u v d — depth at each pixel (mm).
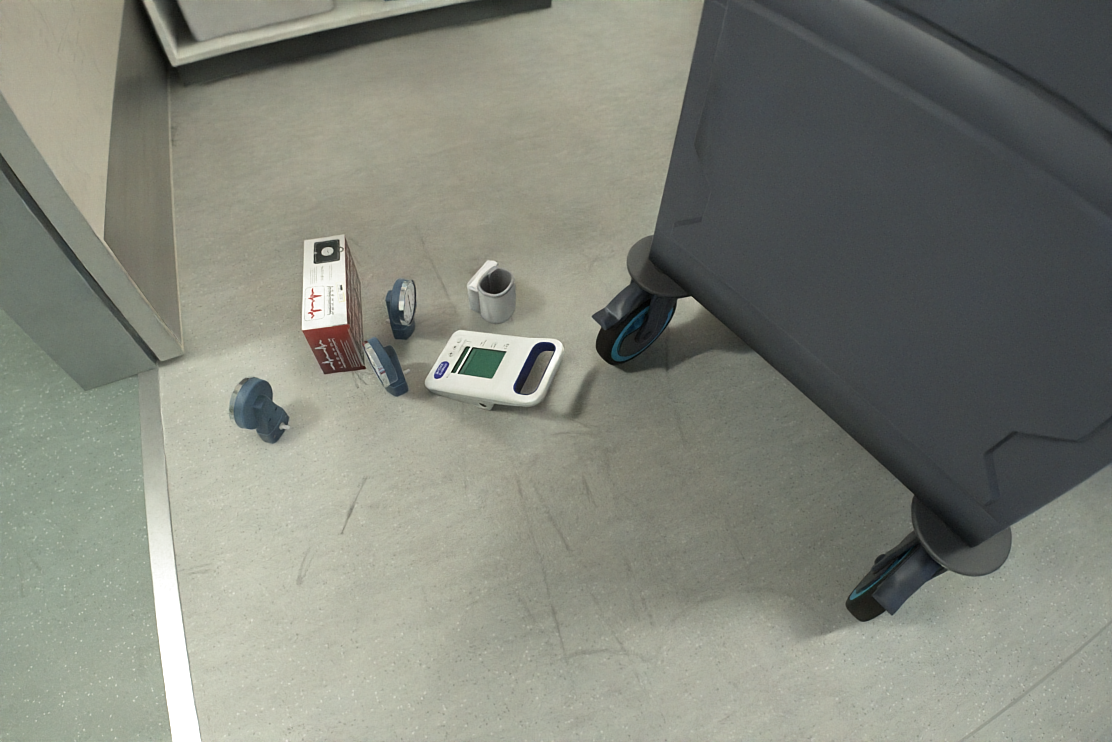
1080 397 458
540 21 1657
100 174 839
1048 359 468
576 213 1219
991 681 737
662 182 1276
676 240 797
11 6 641
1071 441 489
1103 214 387
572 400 974
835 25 487
